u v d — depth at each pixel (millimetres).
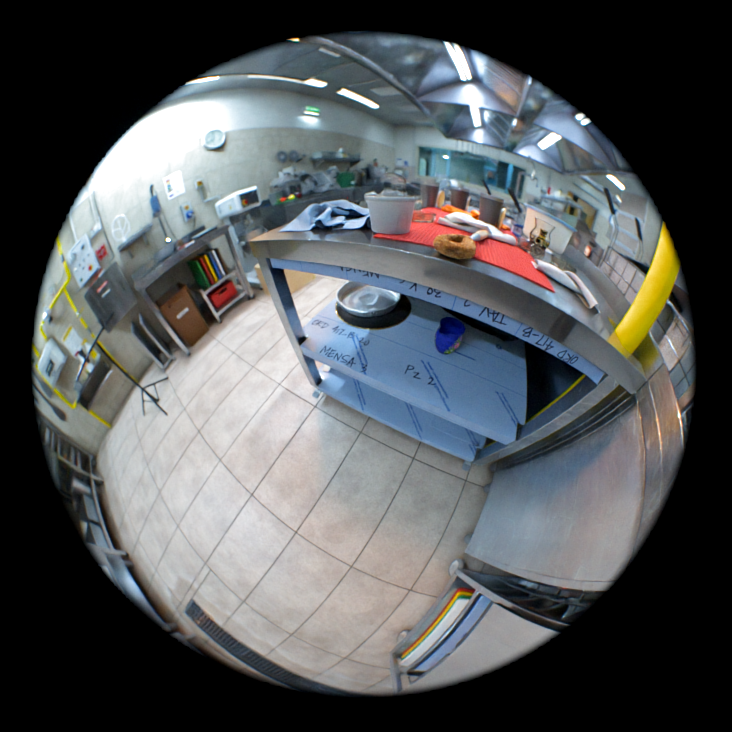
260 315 1682
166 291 1245
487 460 665
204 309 1691
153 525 481
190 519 613
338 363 691
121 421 930
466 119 1081
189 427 991
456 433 814
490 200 385
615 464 125
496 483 611
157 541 413
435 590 455
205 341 1524
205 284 1373
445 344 631
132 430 900
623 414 150
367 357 701
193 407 1089
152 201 629
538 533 240
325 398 1131
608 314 205
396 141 3142
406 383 627
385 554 612
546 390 544
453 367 658
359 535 677
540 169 1795
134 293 975
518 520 351
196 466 832
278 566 549
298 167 1920
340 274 401
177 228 1113
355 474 863
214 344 1484
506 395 572
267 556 577
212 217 1414
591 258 402
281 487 816
